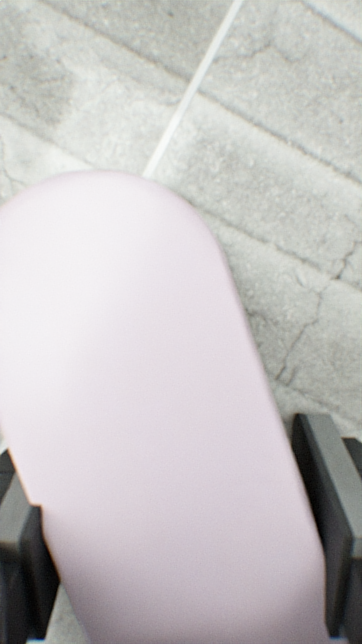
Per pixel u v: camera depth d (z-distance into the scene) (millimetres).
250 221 119
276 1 116
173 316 82
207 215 118
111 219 81
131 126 116
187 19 115
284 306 121
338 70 119
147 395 83
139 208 81
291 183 119
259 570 86
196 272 82
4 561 77
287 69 118
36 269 80
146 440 83
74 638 123
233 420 84
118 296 82
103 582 84
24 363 81
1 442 118
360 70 119
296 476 86
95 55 114
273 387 122
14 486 87
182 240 82
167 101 116
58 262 81
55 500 83
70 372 82
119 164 116
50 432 82
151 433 83
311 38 118
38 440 82
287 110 118
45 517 83
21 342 81
